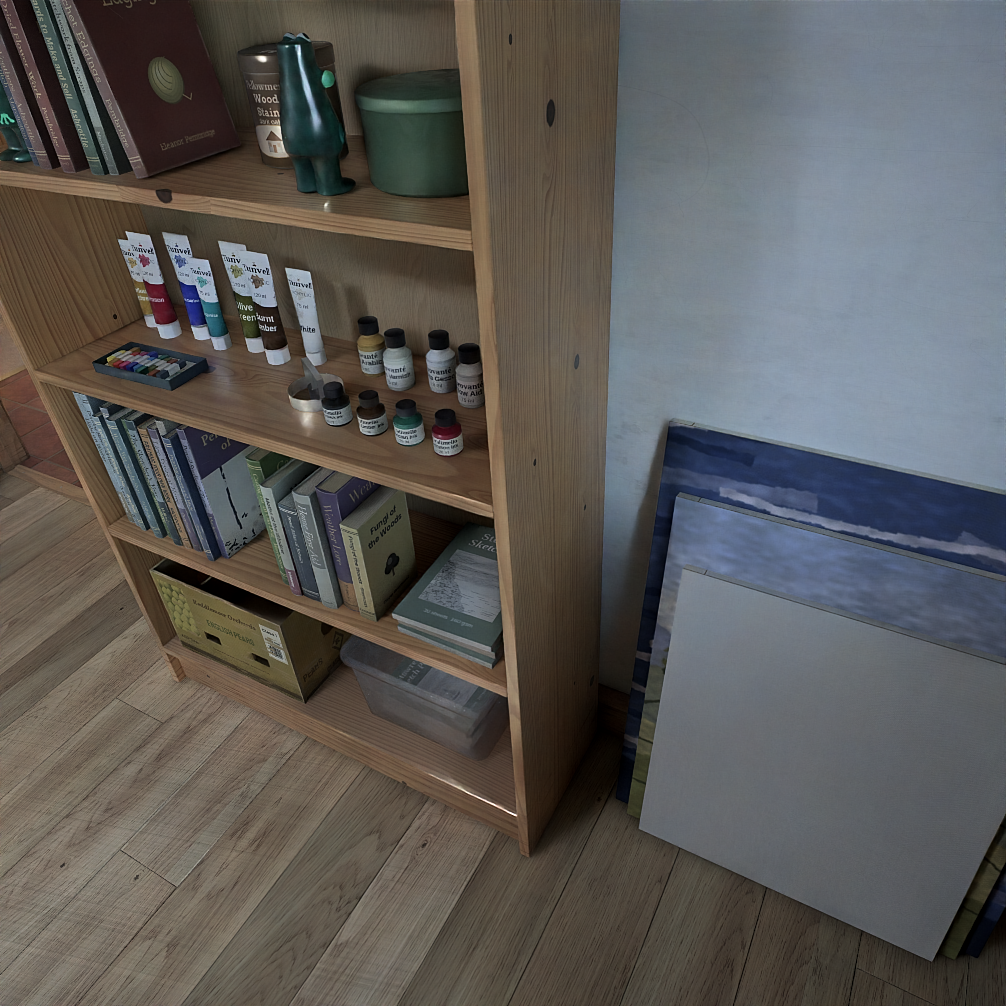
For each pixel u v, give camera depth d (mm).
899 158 796
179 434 1220
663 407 1099
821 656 1083
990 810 1053
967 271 822
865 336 910
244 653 1529
